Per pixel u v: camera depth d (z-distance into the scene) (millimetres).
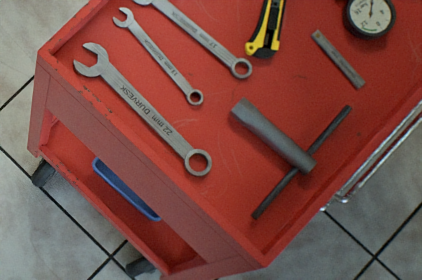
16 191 1866
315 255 1828
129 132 1099
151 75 1154
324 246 1833
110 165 1285
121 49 1163
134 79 1153
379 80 1151
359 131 1133
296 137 1132
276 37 1152
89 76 1147
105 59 1152
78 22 1137
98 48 1157
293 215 1106
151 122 1130
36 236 1841
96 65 1151
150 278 1818
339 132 1133
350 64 1156
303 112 1140
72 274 1821
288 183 1117
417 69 1154
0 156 1885
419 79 1150
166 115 1140
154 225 1647
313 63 1157
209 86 1150
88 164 1677
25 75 1931
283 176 1106
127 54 1162
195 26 1164
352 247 1832
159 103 1144
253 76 1153
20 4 1973
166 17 1175
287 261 1826
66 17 1965
